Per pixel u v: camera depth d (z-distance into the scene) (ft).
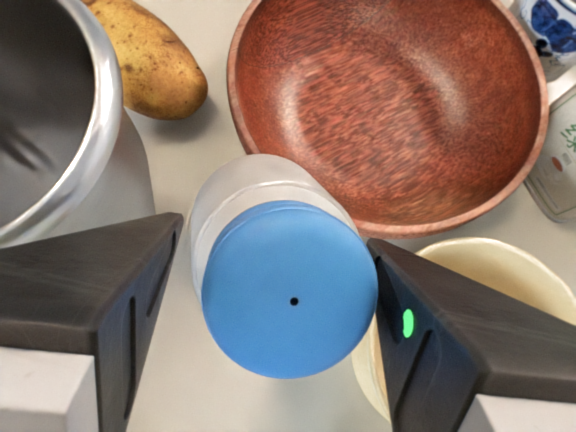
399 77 1.051
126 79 0.878
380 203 0.934
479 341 0.195
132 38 0.871
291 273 0.287
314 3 1.007
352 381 0.885
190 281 0.919
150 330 0.275
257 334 0.291
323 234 0.288
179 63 0.896
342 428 0.860
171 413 0.848
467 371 0.189
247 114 0.898
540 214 1.011
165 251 0.307
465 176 0.943
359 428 0.862
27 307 0.169
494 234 0.990
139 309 0.236
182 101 0.902
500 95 0.971
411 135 1.010
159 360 0.873
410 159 0.993
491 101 0.984
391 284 0.305
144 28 0.886
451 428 0.197
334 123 1.006
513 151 0.897
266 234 0.284
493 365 0.180
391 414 0.268
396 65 1.059
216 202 0.387
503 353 0.188
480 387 0.182
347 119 1.011
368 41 1.063
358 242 0.298
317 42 1.041
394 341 0.280
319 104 1.017
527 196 1.021
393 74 1.052
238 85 0.877
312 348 0.297
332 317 0.295
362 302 0.298
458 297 0.251
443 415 0.205
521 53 0.926
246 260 0.284
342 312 0.295
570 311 0.730
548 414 0.178
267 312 0.289
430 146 1.005
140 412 0.845
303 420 0.859
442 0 1.003
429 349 0.234
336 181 0.959
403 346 0.263
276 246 0.284
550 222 1.007
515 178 0.815
